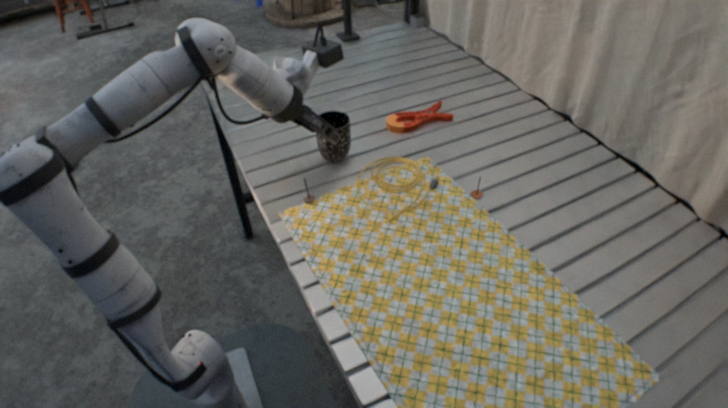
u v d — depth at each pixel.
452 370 0.628
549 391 0.598
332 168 0.969
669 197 0.887
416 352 0.650
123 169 2.159
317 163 0.982
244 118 1.119
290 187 0.926
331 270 0.764
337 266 0.770
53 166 0.553
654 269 0.752
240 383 1.054
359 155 1.000
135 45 3.262
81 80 2.882
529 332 0.668
